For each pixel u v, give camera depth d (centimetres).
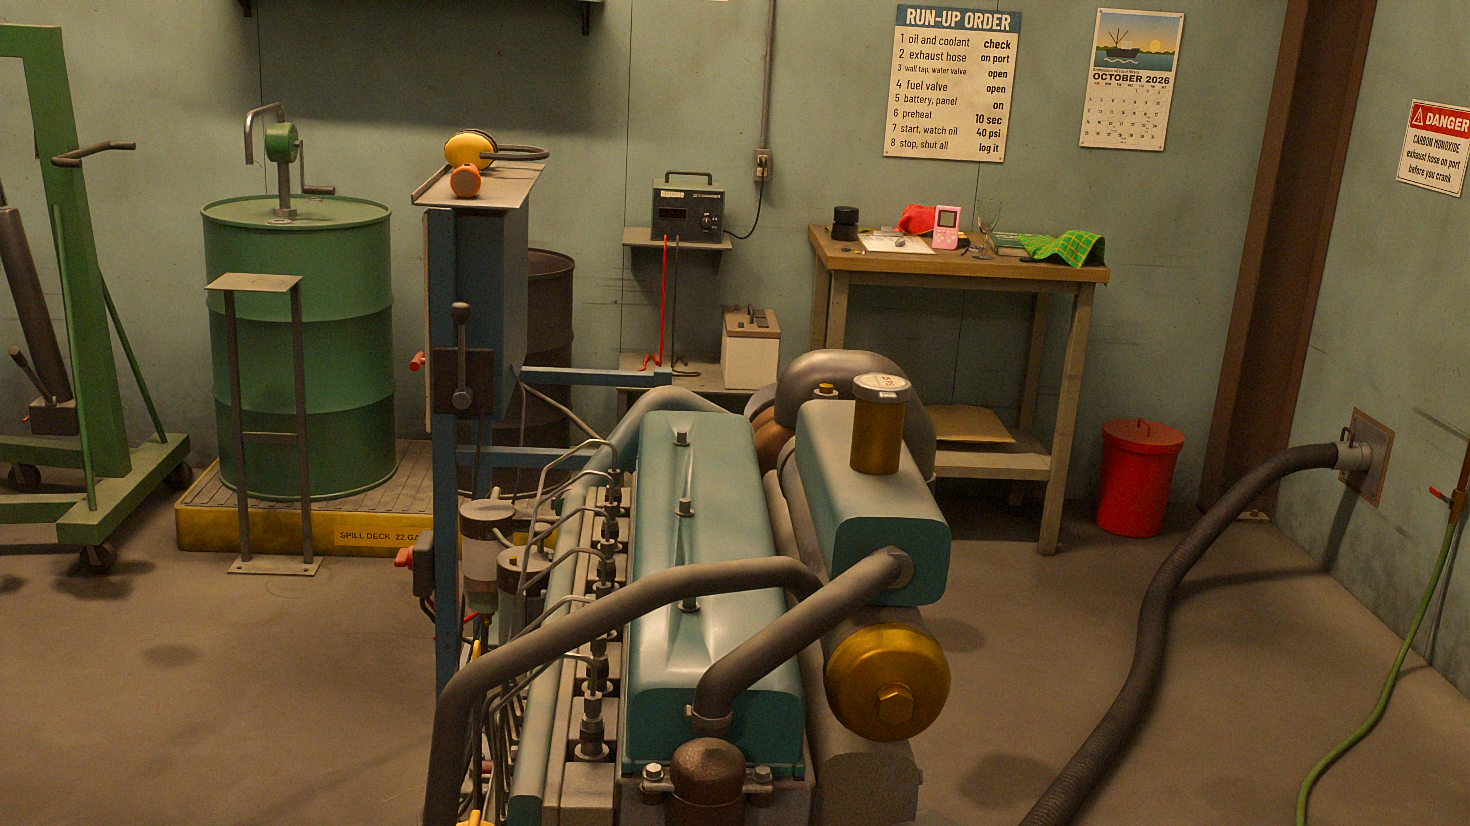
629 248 456.0
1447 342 381.4
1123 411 485.2
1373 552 416.1
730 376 429.3
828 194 453.5
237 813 284.8
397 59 431.6
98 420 406.2
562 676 141.8
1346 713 354.2
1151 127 451.0
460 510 202.2
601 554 148.3
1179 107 450.0
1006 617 397.9
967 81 442.8
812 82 441.0
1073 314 420.3
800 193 452.9
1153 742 334.8
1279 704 356.9
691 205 427.3
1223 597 420.4
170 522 427.4
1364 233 428.5
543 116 440.0
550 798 120.6
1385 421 412.2
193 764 301.0
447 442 230.5
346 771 302.2
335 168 441.9
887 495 124.4
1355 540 426.9
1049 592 416.5
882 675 116.8
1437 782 324.0
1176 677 368.2
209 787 293.0
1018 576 426.8
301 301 391.9
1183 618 404.2
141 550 406.3
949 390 479.0
